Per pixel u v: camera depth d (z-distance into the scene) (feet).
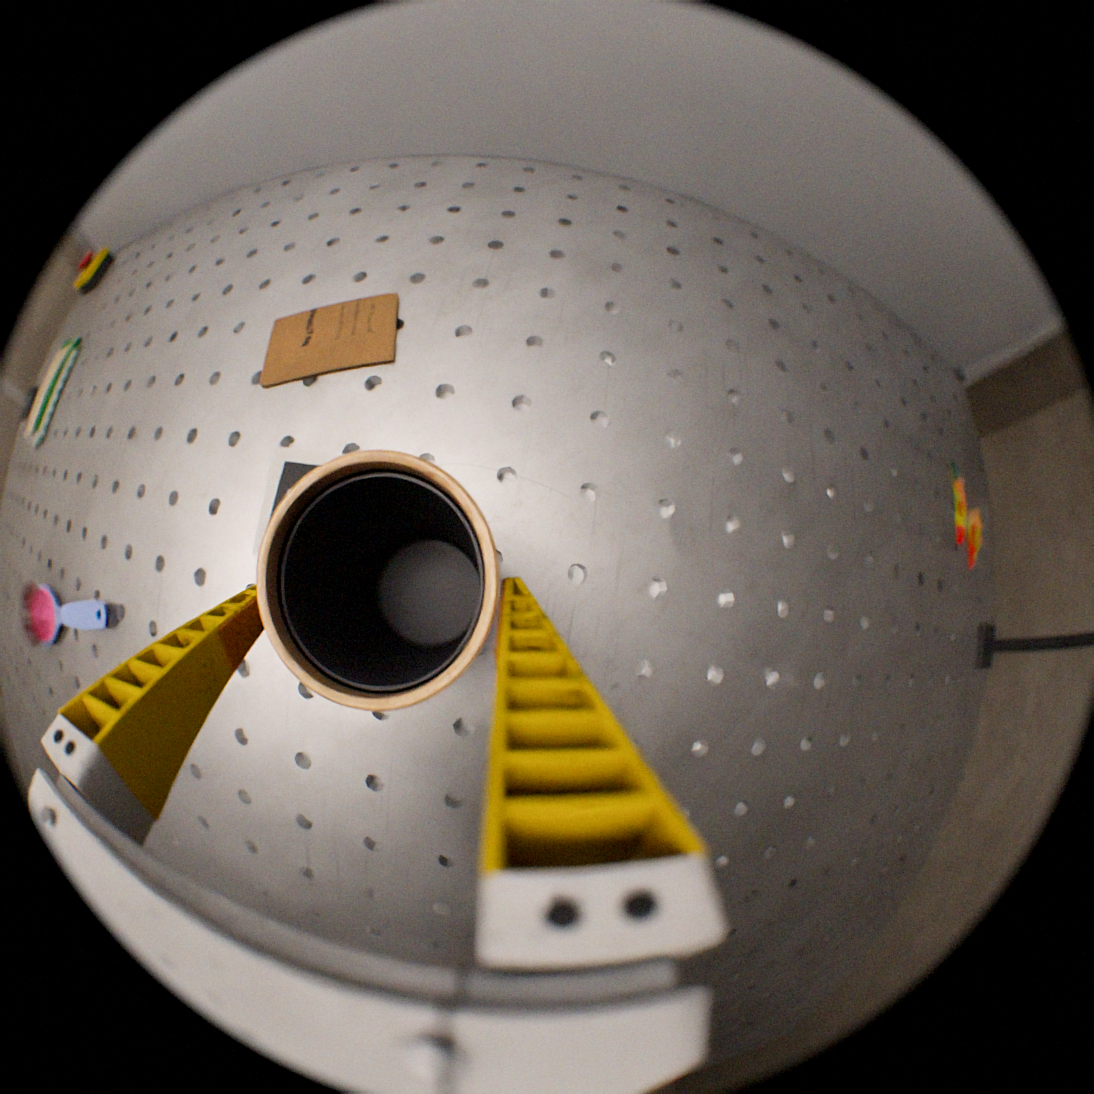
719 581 0.831
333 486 0.400
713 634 0.816
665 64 0.426
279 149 0.710
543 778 0.190
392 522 0.593
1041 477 1.191
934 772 0.859
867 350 1.019
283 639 0.346
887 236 0.738
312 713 0.706
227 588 0.713
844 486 0.911
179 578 0.697
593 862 0.178
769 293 1.000
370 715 0.721
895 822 0.816
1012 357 0.695
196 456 0.735
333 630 0.470
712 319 0.926
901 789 0.832
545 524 0.805
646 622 0.803
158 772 0.168
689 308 0.922
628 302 0.900
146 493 0.703
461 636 0.732
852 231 0.827
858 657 0.856
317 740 0.700
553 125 0.789
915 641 0.893
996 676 1.585
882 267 0.906
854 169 0.535
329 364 0.784
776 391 0.919
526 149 0.913
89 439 0.677
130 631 0.654
